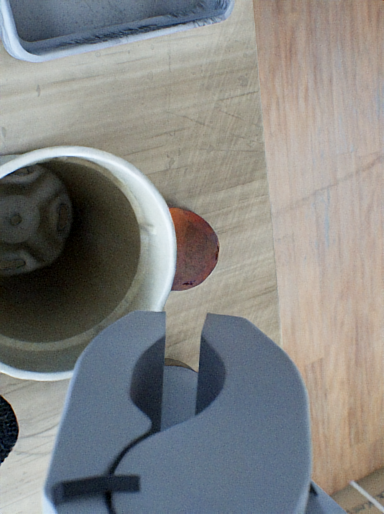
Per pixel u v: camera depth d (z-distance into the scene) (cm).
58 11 30.4
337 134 147.9
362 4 140.7
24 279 33.1
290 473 16.1
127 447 16.6
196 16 33.2
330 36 139.4
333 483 182.9
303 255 153.7
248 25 35.6
